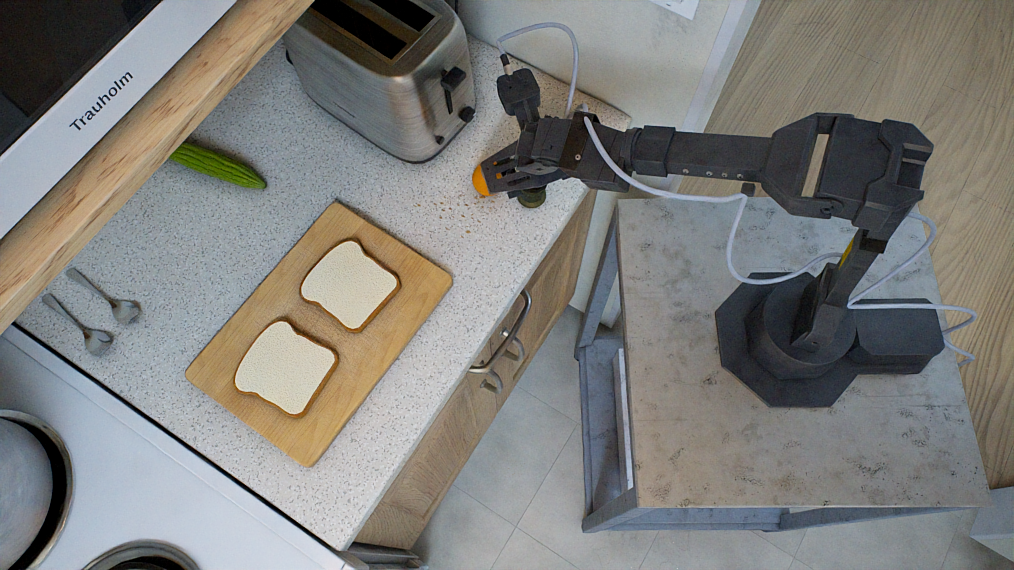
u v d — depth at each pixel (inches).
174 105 21.36
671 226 43.10
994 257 78.59
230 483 35.27
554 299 62.54
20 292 19.33
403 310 37.89
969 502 37.14
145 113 21.26
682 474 37.75
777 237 42.77
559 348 75.21
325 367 36.25
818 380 39.19
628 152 28.74
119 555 34.11
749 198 43.75
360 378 36.55
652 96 40.83
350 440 36.10
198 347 37.98
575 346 72.78
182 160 40.87
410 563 59.74
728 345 39.96
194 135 42.85
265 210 40.95
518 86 34.13
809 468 37.81
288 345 36.69
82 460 35.95
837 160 25.17
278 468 35.63
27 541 33.37
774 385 39.10
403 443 36.02
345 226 39.74
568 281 64.08
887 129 25.18
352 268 38.24
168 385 37.23
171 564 34.03
